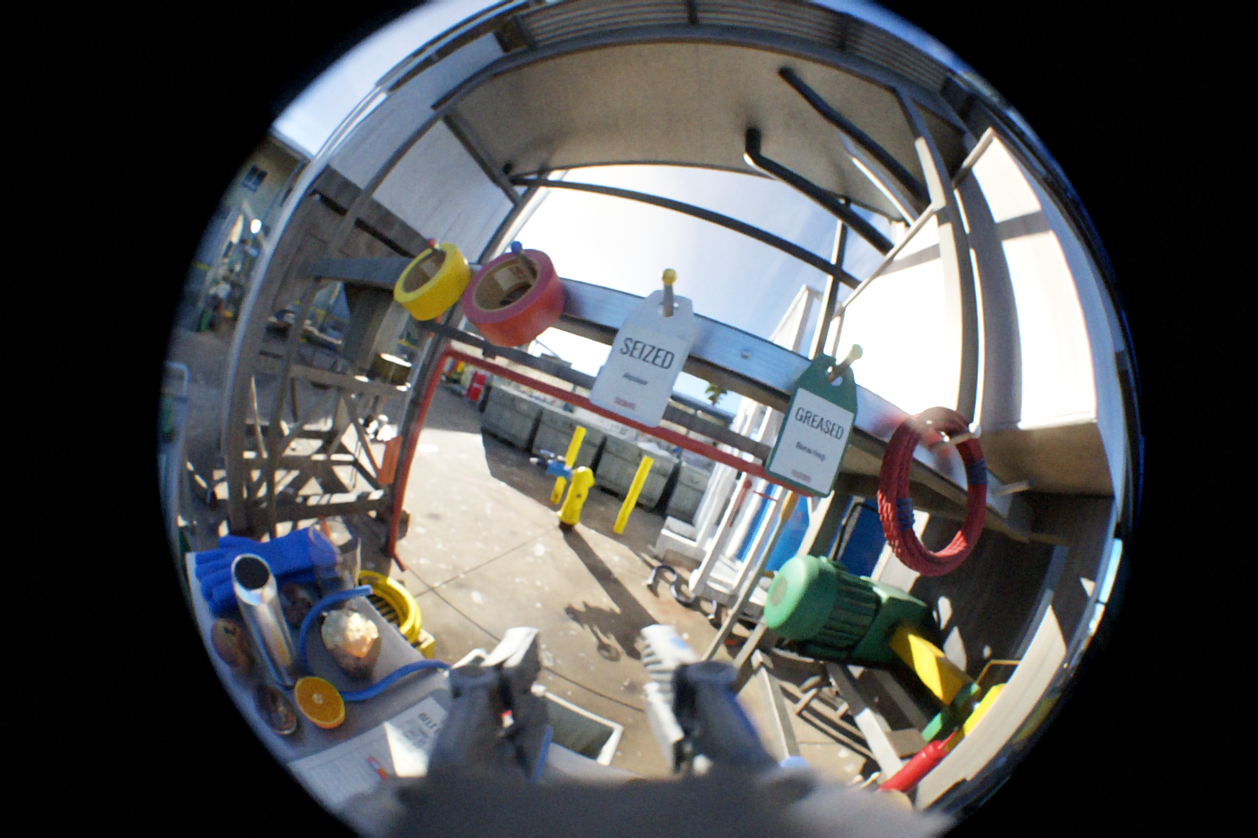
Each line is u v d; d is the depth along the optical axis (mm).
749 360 298
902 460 223
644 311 281
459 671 58
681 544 3490
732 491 5420
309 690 87
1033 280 126
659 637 104
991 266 223
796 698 1484
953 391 275
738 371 299
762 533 2390
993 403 241
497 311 266
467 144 805
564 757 242
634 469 5695
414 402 1297
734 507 2420
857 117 558
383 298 1550
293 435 812
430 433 4254
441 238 1305
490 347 1311
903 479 220
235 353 329
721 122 886
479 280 282
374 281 416
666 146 1123
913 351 500
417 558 1535
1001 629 328
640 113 902
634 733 993
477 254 1650
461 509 2531
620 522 3800
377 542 1399
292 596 163
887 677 650
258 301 370
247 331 363
